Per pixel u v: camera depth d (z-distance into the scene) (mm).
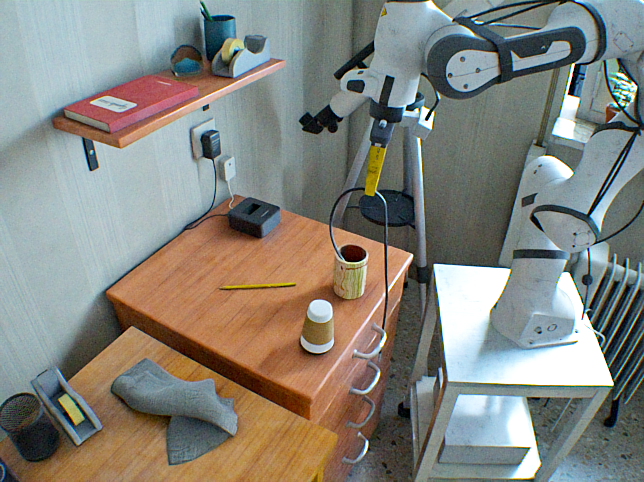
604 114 1542
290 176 1753
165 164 1185
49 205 922
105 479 762
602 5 701
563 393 1008
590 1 713
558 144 1639
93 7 855
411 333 2018
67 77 864
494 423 1309
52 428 830
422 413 1457
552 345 1076
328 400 1028
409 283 2265
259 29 1327
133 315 1117
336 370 964
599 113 1550
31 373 992
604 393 998
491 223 1941
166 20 1029
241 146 1438
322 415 1027
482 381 1004
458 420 1321
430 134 1880
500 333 1113
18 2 719
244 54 1026
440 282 1256
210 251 1233
